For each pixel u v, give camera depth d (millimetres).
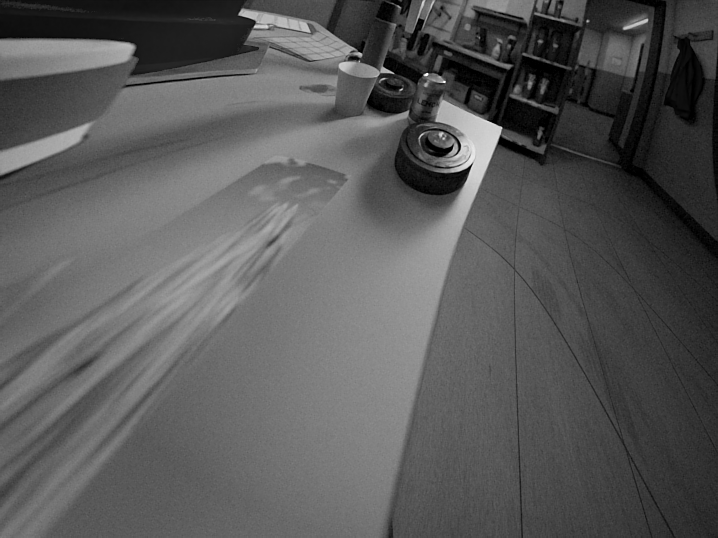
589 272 594
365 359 89
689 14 1368
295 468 79
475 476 357
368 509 78
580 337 483
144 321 93
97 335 92
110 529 76
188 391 85
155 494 78
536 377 421
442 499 344
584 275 581
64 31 187
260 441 80
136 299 97
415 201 159
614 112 3855
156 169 134
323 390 85
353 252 109
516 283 502
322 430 82
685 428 487
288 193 125
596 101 4068
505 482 364
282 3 1611
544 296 504
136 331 92
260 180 129
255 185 127
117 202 122
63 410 85
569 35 1923
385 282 102
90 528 76
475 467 360
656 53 1574
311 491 78
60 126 129
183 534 75
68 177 133
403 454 83
